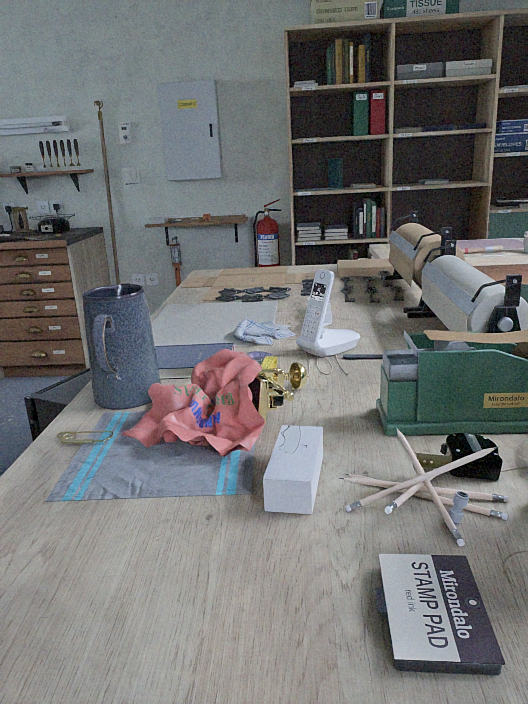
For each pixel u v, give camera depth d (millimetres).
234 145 3680
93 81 3609
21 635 493
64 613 515
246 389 801
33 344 3554
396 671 439
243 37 3474
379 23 3090
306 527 615
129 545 602
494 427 786
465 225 3740
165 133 3577
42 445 833
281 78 3534
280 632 481
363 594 517
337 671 442
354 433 816
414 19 3072
